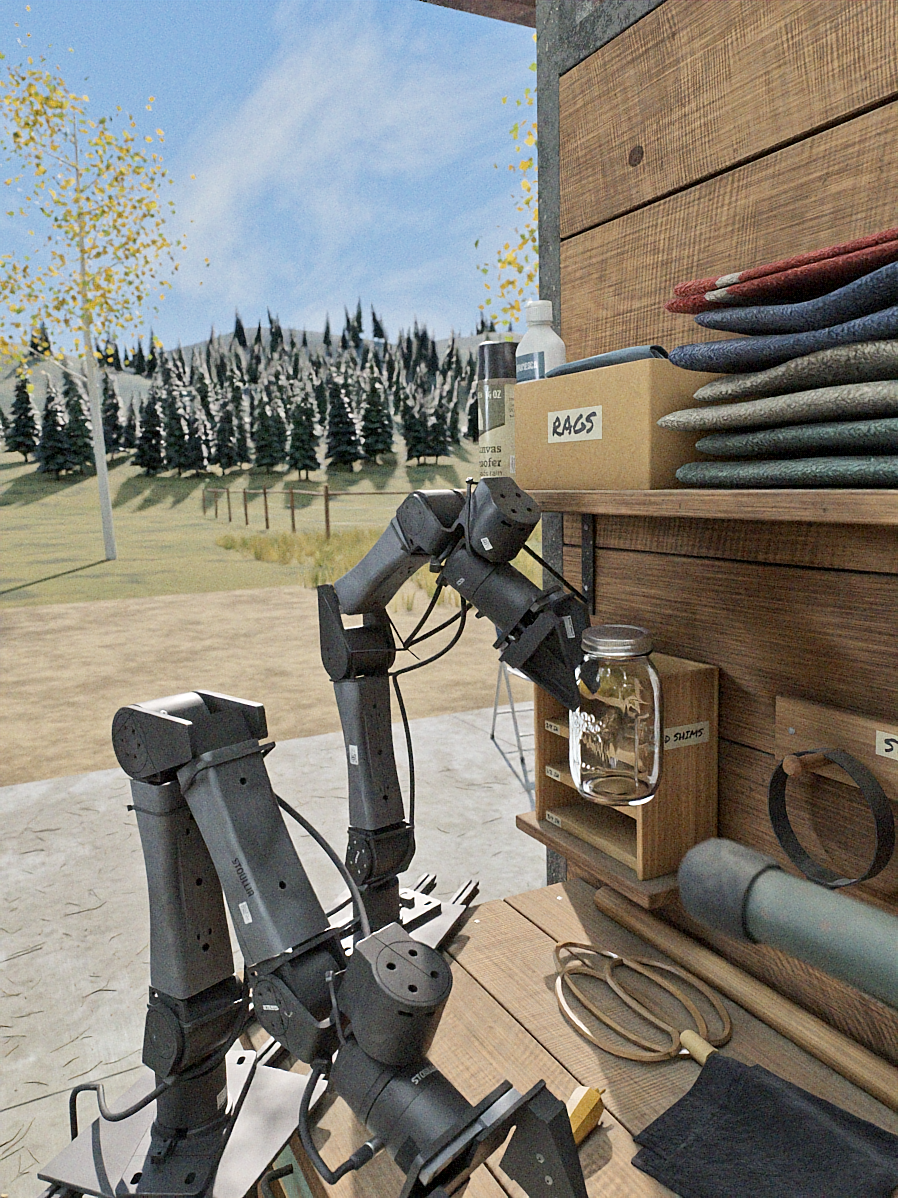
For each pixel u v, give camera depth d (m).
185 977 0.804
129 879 3.487
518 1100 0.655
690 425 0.814
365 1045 0.644
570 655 0.930
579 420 0.980
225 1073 0.866
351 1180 0.833
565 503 0.978
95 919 3.177
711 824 1.139
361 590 1.129
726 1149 0.846
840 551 0.954
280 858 0.750
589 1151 0.859
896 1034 0.947
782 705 1.017
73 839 3.899
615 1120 0.899
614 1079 0.959
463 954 1.212
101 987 2.750
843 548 0.951
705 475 0.819
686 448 0.905
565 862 1.471
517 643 0.928
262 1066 0.952
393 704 6.057
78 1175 0.814
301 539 20.450
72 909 3.258
